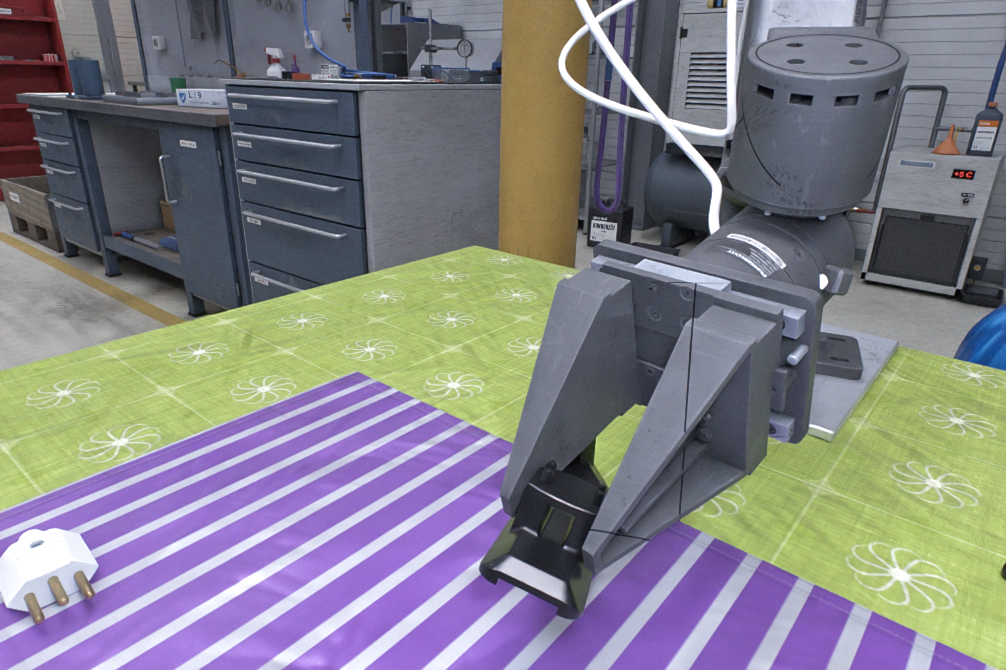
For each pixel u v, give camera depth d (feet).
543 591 0.688
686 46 11.957
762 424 0.818
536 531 0.780
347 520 1.136
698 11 11.655
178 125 7.979
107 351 1.795
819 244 0.959
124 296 10.107
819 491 1.247
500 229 6.026
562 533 0.813
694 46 11.867
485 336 1.948
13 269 11.323
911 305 10.414
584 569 0.769
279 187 6.863
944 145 10.293
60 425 1.423
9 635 0.896
